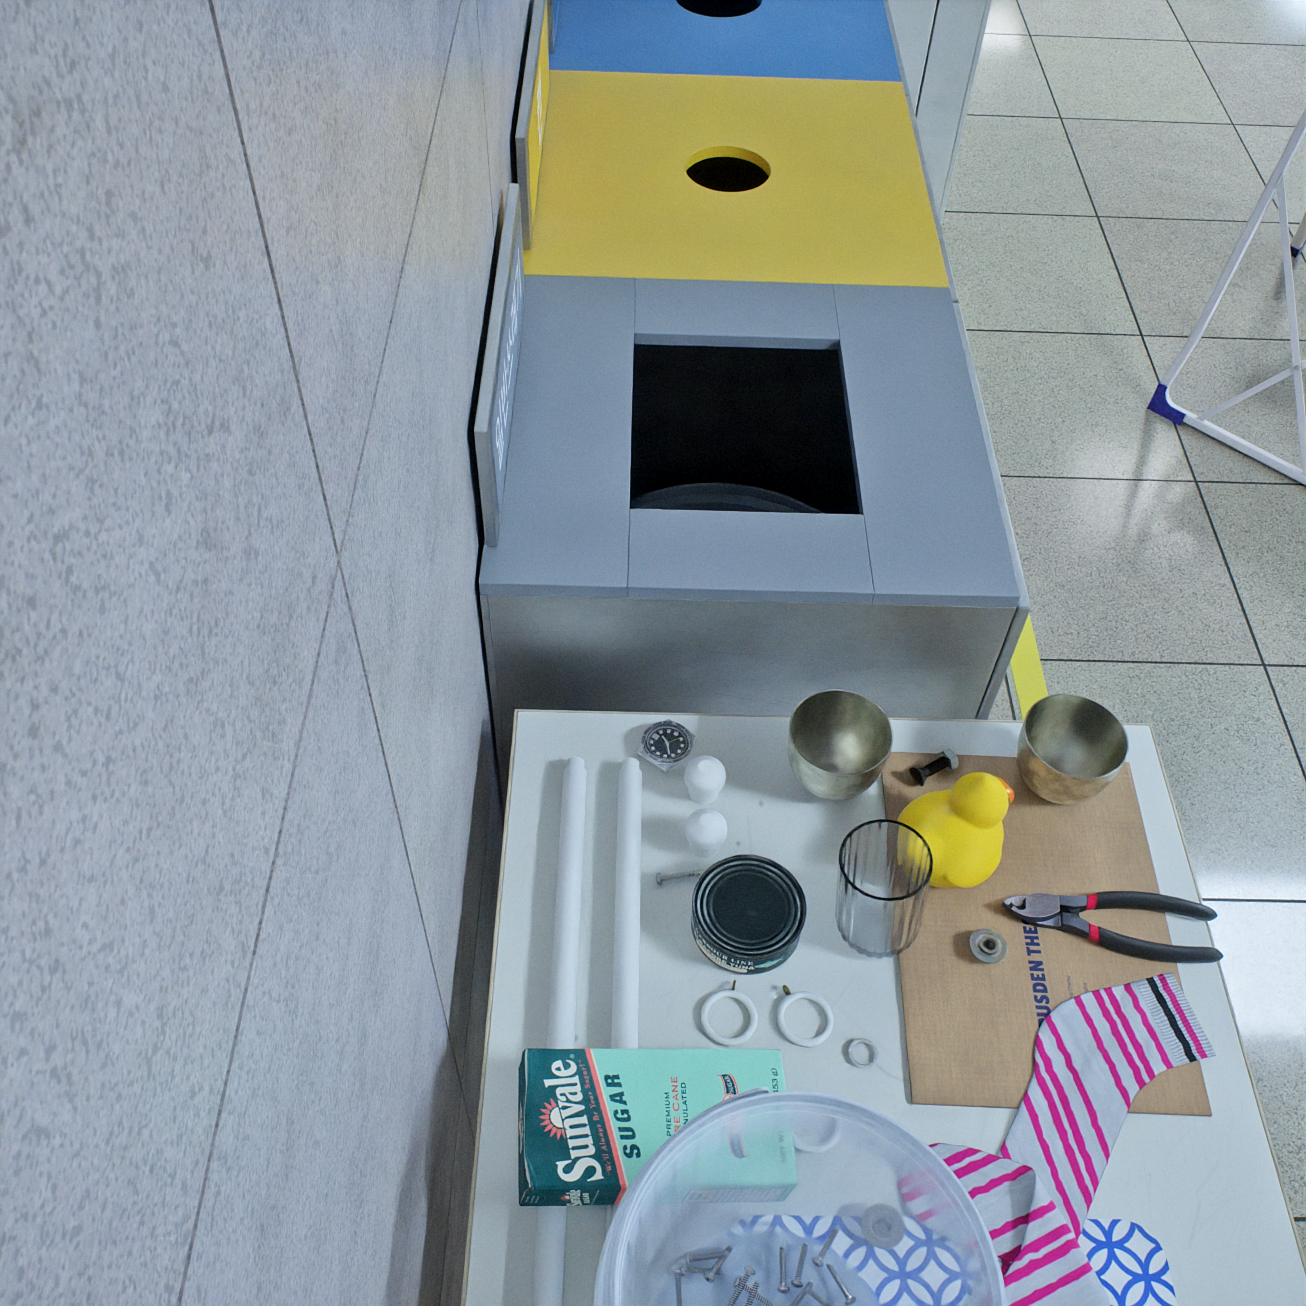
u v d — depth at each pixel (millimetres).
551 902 994
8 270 260
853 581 1060
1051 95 3339
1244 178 3114
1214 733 2064
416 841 790
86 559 301
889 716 1184
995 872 1019
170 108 347
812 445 1479
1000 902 1003
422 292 764
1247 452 2470
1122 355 2666
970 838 971
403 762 737
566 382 1206
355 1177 628
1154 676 2133
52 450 282
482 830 1155
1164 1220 861
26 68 265
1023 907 989
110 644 316
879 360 1242
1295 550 2327
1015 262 2862
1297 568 2299
